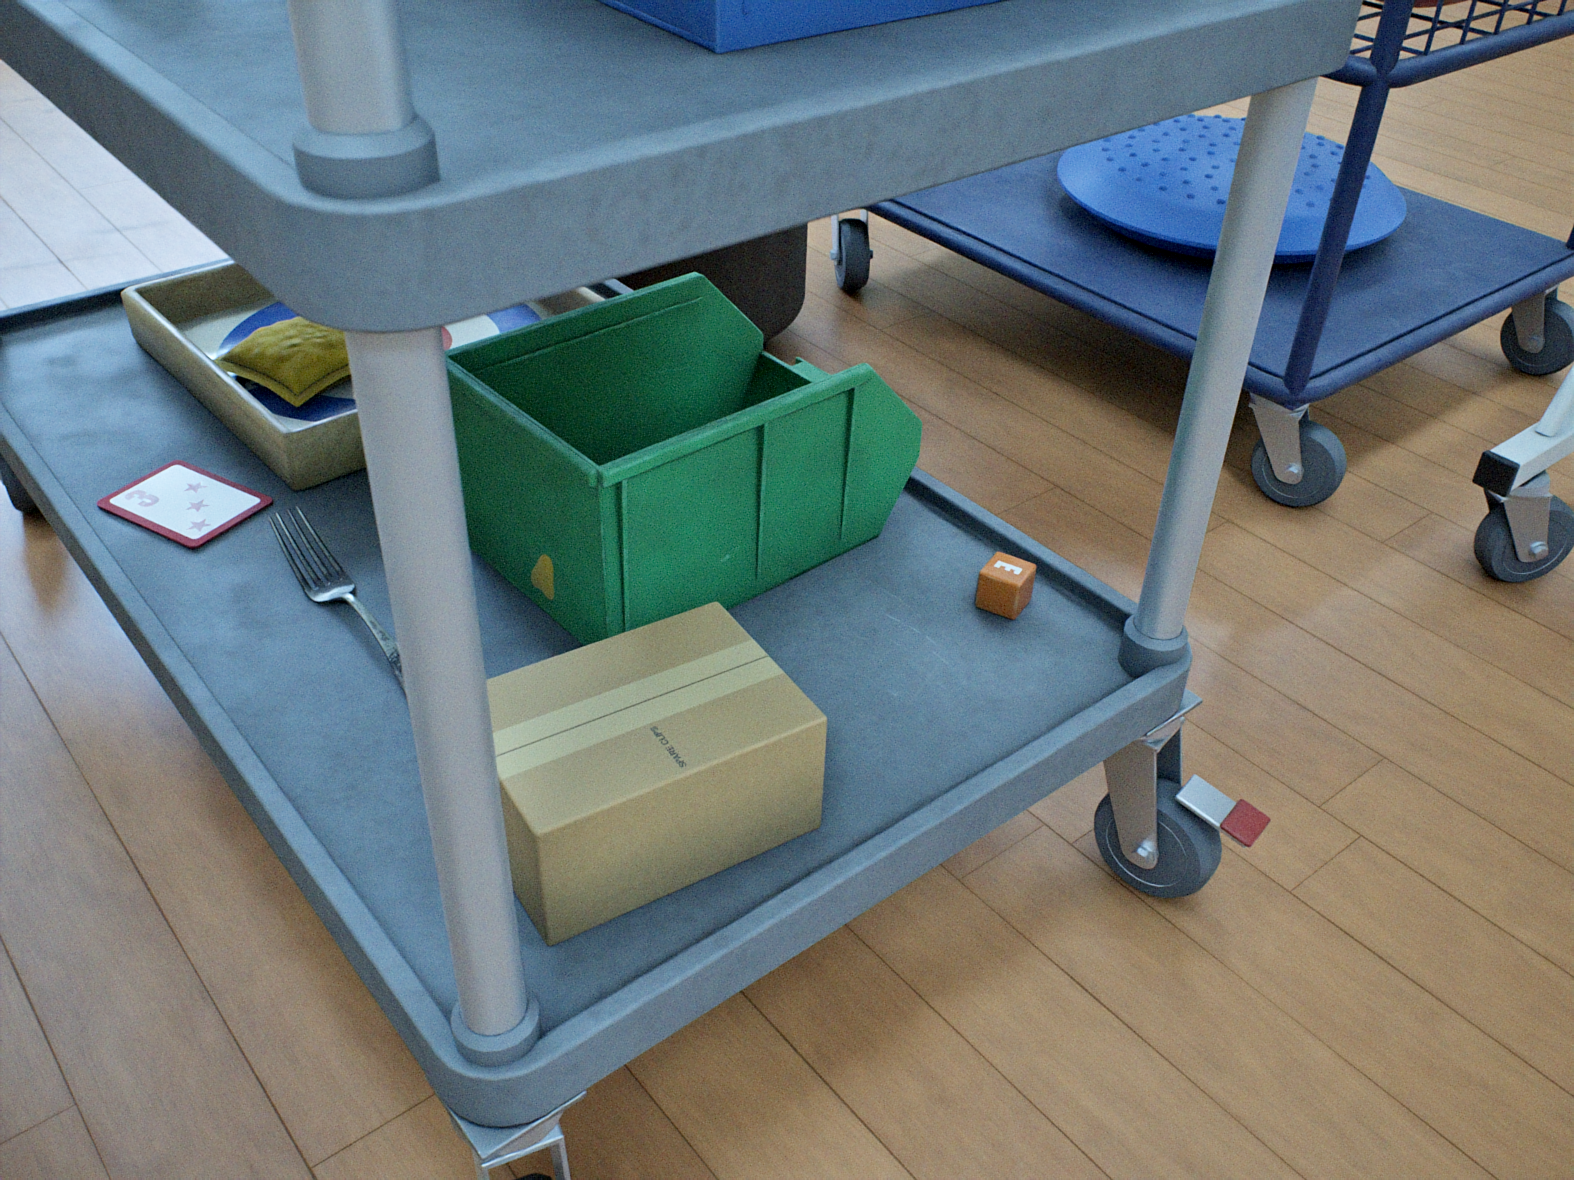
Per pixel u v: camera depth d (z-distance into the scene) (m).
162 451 0.916
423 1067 0.574
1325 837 0.885
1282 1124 0.721
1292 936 0.820
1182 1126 0.718
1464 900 0.847
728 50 0.487
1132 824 0.813
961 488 1.201
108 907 0.809
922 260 1.585
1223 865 0.863
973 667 0.765
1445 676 1.017
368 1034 0.747
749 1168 0.692
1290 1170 0.701
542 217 0.362
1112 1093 0.732
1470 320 1.234
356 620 0.781
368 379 0.373
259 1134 0.698
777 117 0.397
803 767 0.633
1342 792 0.918
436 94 0.441
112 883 0.824
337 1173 0.683
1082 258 1.295
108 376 0.994
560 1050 0.550
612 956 0.601
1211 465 0.685
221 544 0.835
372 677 0.743
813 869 0.645
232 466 0.905
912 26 0.522
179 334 0.963
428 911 0.618
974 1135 0.710
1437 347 1.448
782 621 0.793
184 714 0.733
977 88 0.440
